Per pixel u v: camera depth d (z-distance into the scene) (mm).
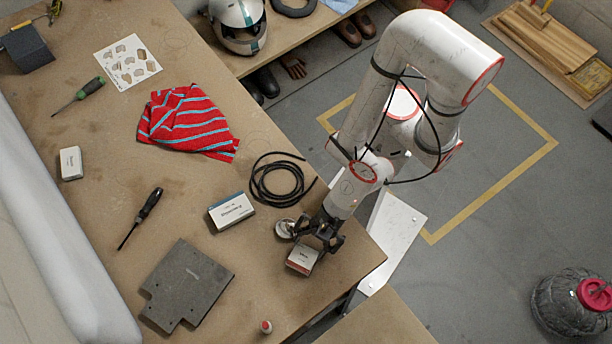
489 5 2956
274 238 1328
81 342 921
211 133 1447
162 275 1258
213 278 1256
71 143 1453
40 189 1175
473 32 2857
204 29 2250
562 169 2452
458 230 2296
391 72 1012
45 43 1602
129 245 1313
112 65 1586
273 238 1328
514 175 2432
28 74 1565
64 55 1603
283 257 1304
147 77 1567
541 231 2300
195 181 1402
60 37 1637
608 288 1858
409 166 2447
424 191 2385
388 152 1439
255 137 1472
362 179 1092
